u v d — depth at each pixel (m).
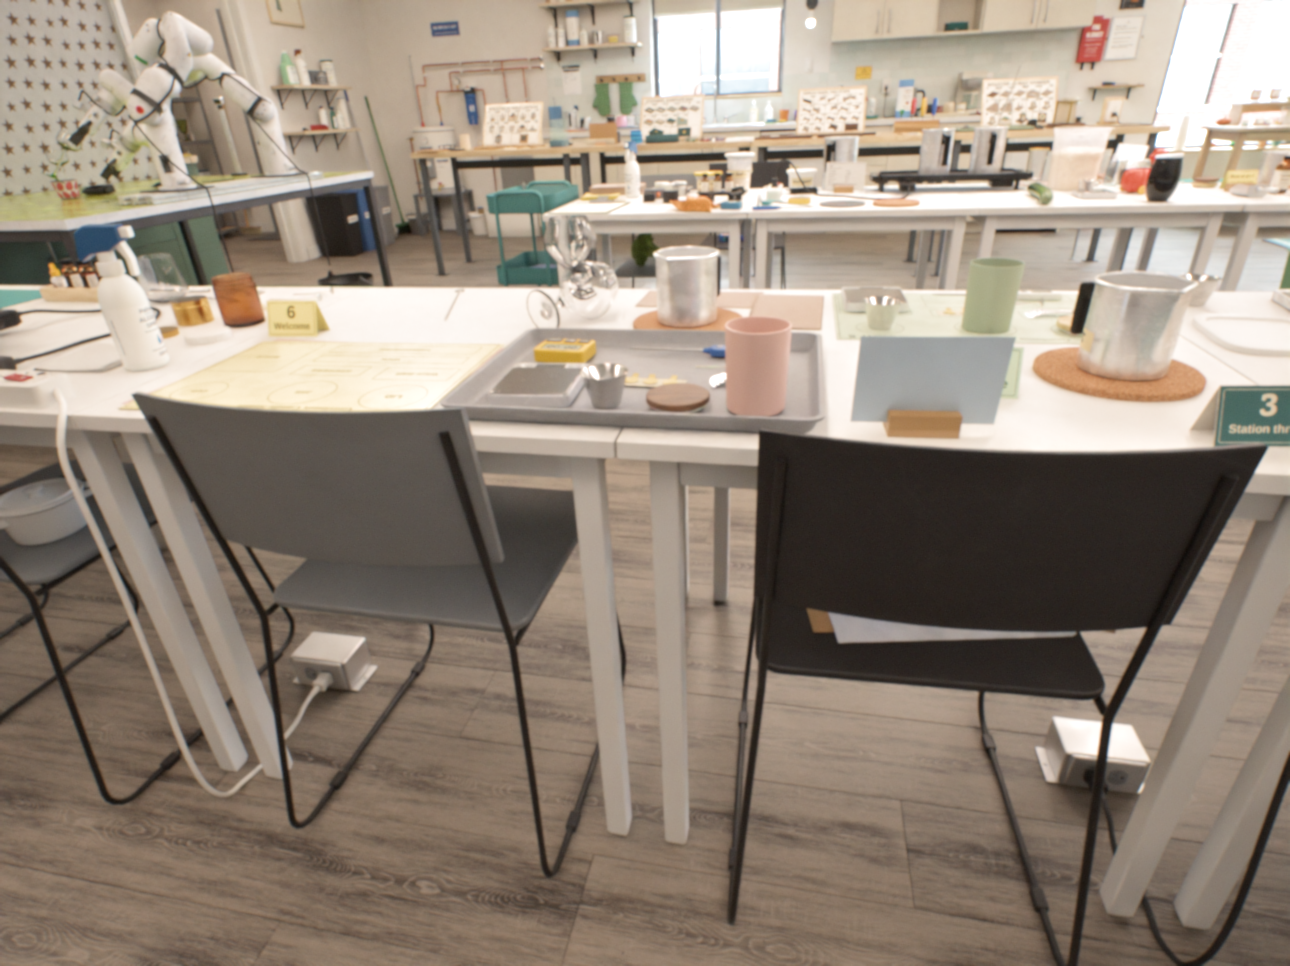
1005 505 0.628
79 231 1.021
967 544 0.661
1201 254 2.265
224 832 1.218
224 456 0.822
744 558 1.887
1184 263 4.761
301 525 0.859
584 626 1.665
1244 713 1.355
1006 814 1.187
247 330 1.303
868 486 0.650
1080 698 0.822
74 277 1.588
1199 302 1.179
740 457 0.777
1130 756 1.186
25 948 1.058
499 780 1.289
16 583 1.087
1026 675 0.848
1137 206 2.214
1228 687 0.820
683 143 4.631
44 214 2.402
